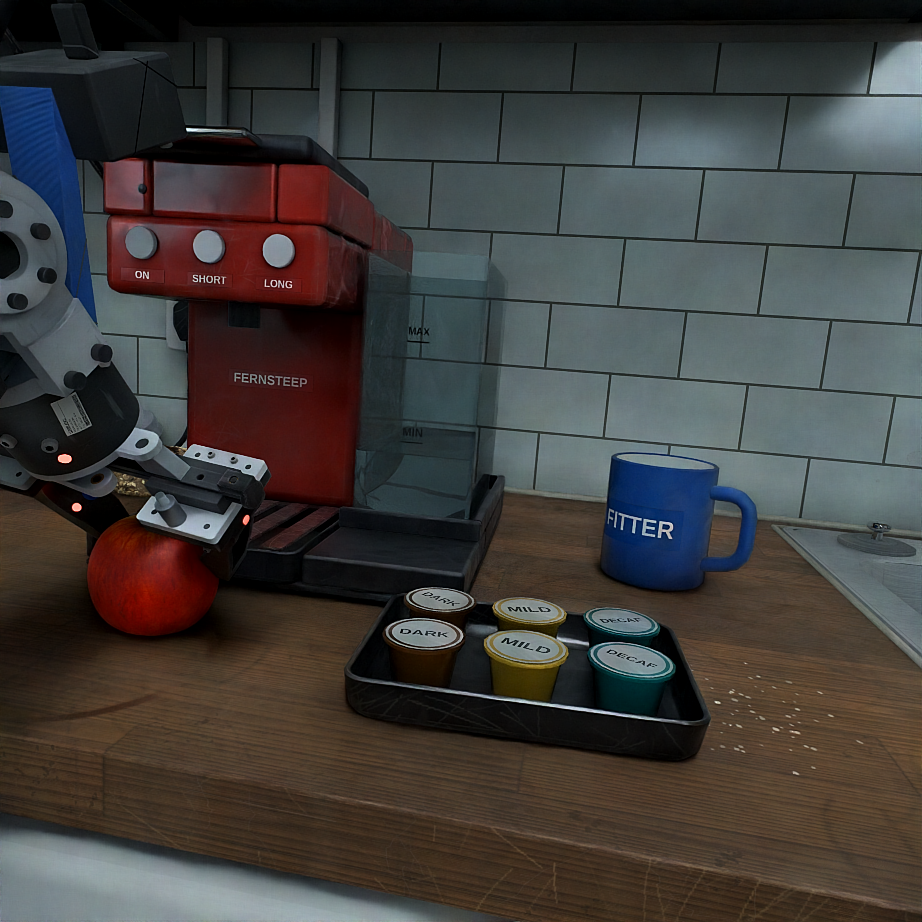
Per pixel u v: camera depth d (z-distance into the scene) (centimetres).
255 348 56.0
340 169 48.3
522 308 82.4
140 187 45.0
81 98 26.4
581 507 79.9
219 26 84.8
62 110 27.0
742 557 50.7
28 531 55.7
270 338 55.7
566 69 77.8
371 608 45.0
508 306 82.7
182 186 44.7
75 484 31.5
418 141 81.8
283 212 44.0
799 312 77.1
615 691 31.3
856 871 24.4
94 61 27.2
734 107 75.3
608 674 31.1
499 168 80.6
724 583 55.8
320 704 32.8
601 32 77.4
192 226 45.0
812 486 79.5
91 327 27.9
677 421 81.1
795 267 76.5
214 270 45.2
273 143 43.0
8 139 28.1
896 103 72.6
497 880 25.5
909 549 68.0
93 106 26.4
